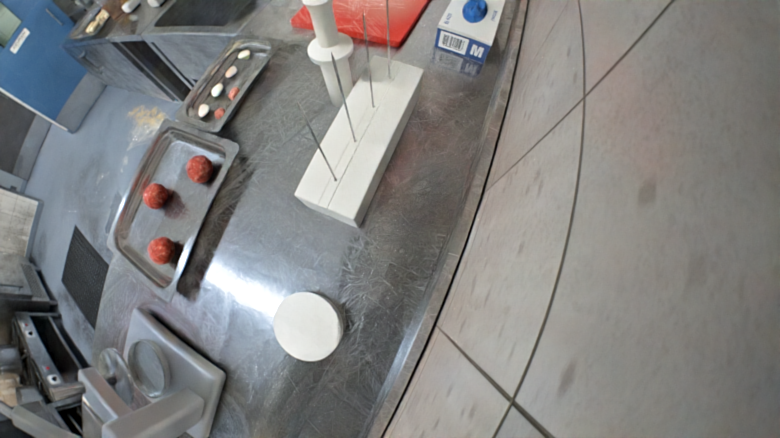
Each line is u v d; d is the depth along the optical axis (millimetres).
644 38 78
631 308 64
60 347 993
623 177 89
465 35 451
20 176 1379
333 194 371
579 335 85
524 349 120
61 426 463
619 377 56
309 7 260
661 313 51
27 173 1494
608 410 53
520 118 297
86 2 804
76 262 1303
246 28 549
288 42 527
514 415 98
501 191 282
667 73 63
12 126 1044
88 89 1510
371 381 379
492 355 151
